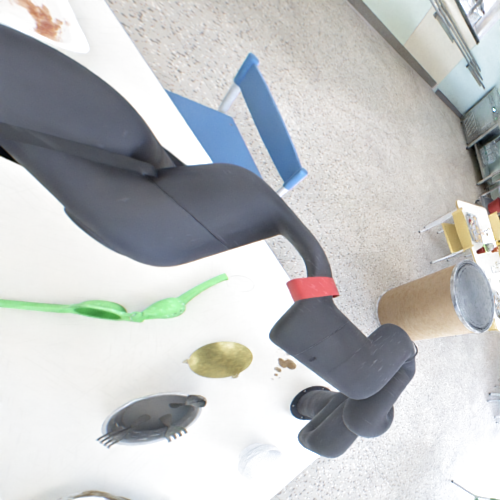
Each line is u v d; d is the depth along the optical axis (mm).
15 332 354
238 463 498
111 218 151
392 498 1524
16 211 366
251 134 1094
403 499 1603
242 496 548
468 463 2416
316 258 242
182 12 939
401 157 2096
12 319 353
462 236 1996
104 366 415
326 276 255
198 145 561
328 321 252
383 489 1473
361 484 1347
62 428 376
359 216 1591
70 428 381
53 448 367
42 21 403
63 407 378
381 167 1848
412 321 1424
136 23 828
